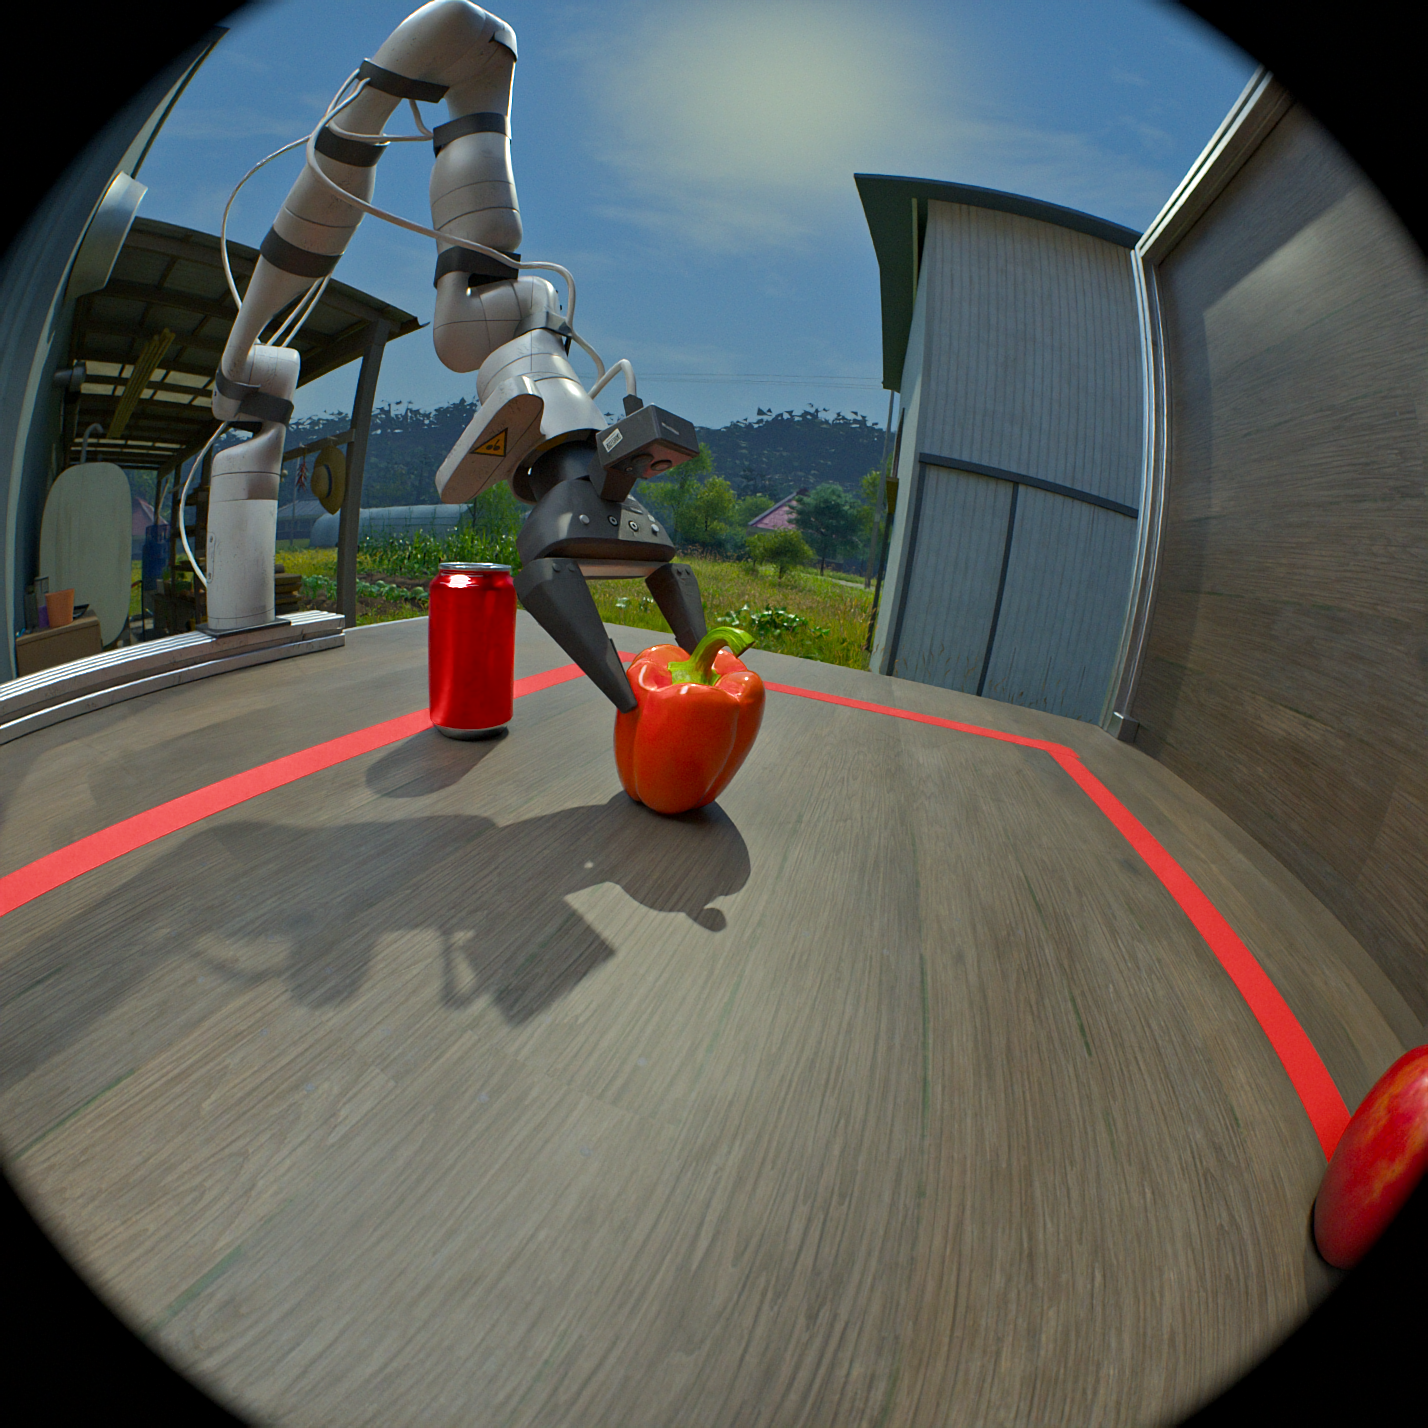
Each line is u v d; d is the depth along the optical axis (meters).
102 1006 0.061
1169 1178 0.067
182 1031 0.078
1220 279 0.268
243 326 0.250
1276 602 0.313
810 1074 0.134
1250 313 0.238
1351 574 0.188
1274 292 0.175
